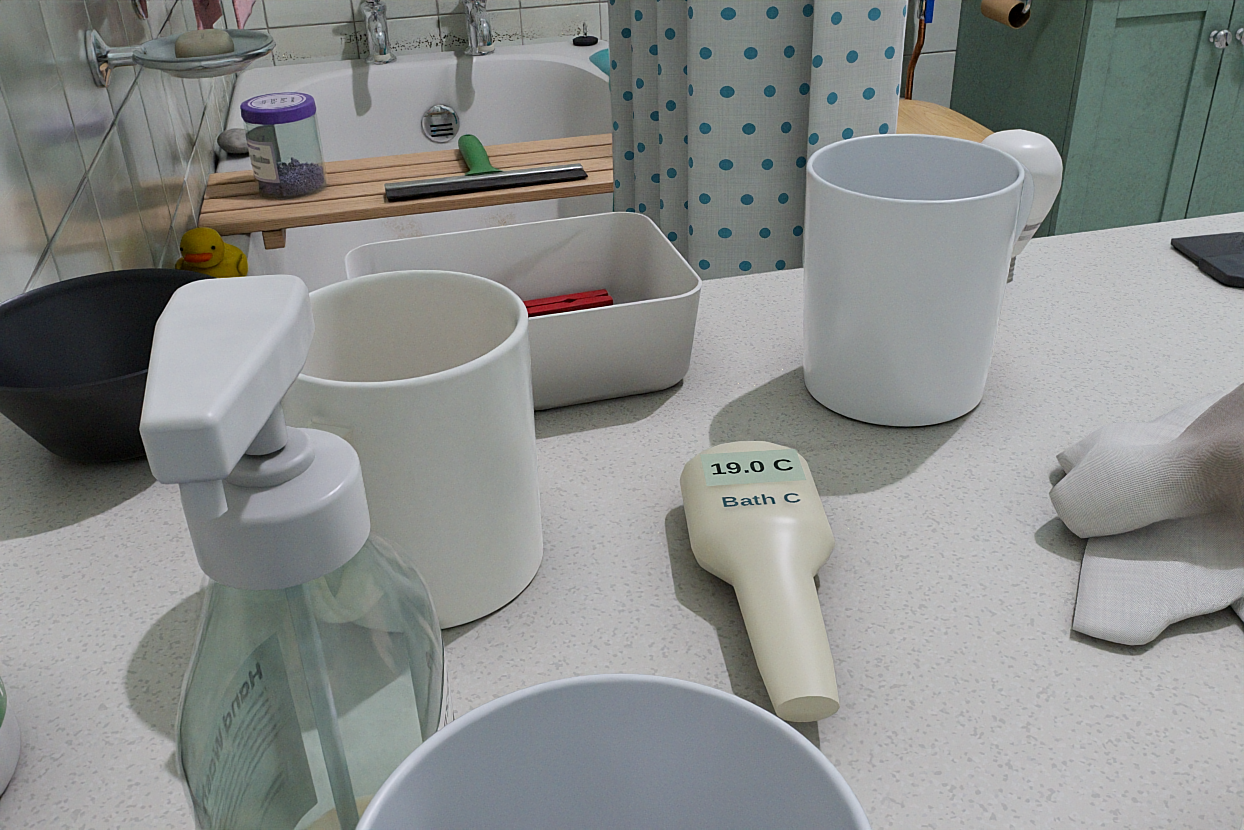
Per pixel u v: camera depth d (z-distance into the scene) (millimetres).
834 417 477
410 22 2124
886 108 918
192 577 398
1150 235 634
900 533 407
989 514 415
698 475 404
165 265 1157
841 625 366
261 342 171
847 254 437
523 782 217
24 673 359
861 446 457
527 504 374
